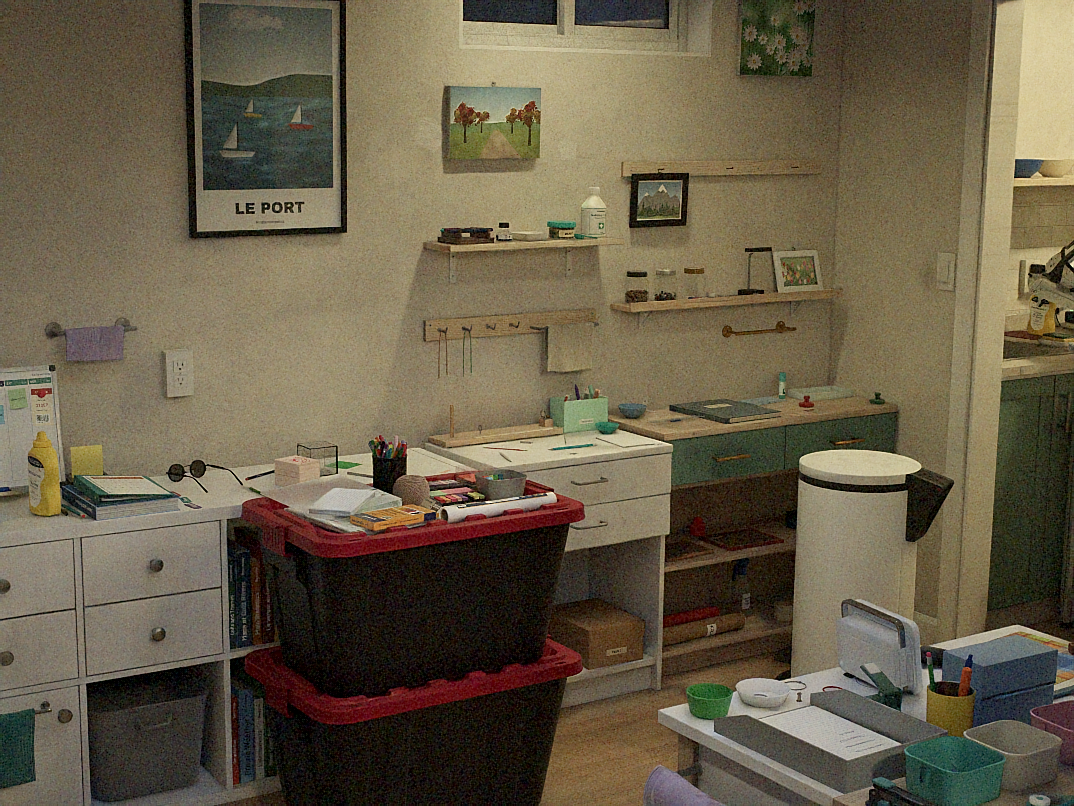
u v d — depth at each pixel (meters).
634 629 4.804
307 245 4.430
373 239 4.537
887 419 5.282
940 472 5.185
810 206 5.401
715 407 5.105
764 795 2.507
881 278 5.322
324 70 4.366
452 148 4.606
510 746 3.924
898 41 5.169
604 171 4.927
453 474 4.208
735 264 5.264
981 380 5.051
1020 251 5.987
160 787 4.018
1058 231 6.084
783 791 2.469
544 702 3.944
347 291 4.518
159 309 4.230
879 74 5.249
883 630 2.733
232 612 4.006
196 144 4.205
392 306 4.603
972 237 4.970
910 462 4.734
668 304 5.006
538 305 4.872
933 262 5.130
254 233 4.324
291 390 4.472
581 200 4.898
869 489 4.603
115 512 3.801
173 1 4.124
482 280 4.751
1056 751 2.318
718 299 5.111
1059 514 5.462
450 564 3.733
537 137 4.754
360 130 4.464
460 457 4.549
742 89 5.168
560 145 4.826
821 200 5.423
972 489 5.107
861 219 5.373
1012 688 2.542
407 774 3.780
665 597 5.294
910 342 5.241
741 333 5.236
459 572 3.754
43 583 3.727
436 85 4.570
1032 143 5.941
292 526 3.673
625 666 4.795
